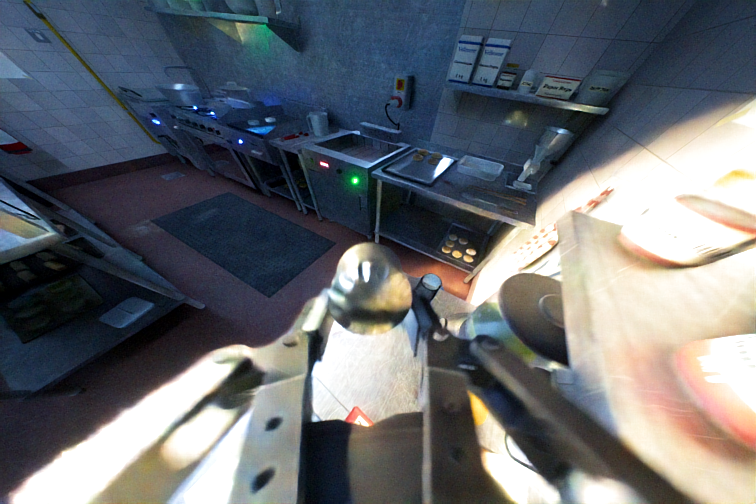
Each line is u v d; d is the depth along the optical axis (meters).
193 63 2.290
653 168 0.505
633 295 0.170
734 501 0.088
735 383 0.099
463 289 1.661
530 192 1.238
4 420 0.891
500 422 0.063
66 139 1.989
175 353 1.137
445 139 1.550
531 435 0.053
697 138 0.434
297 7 1.390
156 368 1.079
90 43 1.858
